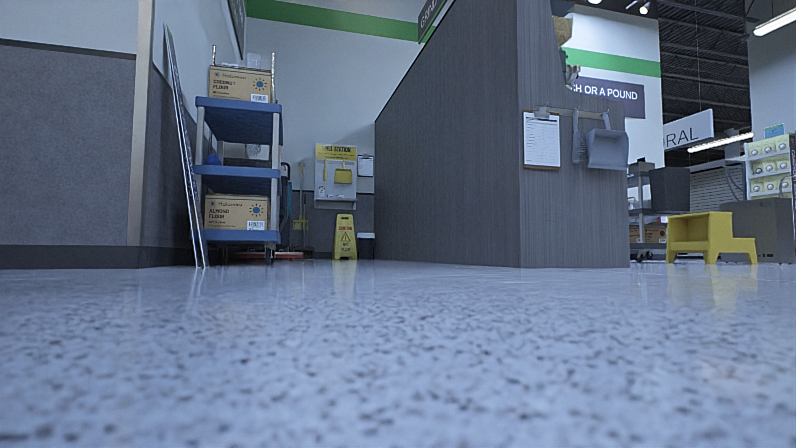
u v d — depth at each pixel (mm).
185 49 2456
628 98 7173
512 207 2225
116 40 1797
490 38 2519
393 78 6074
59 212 1695
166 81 2089
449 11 3193
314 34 5806
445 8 6379
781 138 4872
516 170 2195
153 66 1888
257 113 2360
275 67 5632
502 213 2327
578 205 2250
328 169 5716
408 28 6189
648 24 7438
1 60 1678
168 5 2101
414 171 3989
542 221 2183
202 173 2218
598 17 7151
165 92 2077
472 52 2767
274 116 2352
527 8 2249
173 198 2267
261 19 5626
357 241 5765
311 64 5766
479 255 2594
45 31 1728
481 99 2619
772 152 4949
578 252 2229
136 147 1785
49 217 1685
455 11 3075
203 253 2018
